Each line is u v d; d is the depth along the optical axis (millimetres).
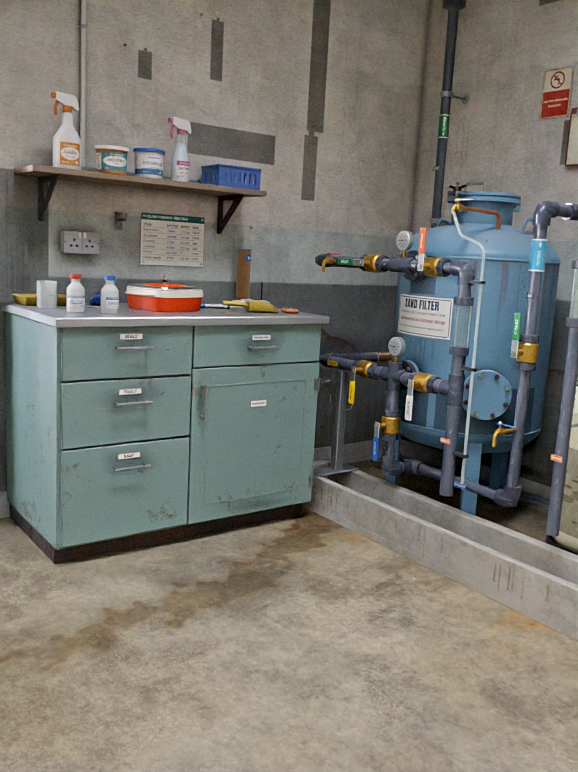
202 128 3227
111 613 2264
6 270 2845
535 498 3348
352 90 3666
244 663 2028
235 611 2318
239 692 1893
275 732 1742
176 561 2665
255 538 2920
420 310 3020
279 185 3507
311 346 3014
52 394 2476
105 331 2487
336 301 3829
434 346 2988
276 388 2944
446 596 2502
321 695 1899
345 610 2364
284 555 2770
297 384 3003
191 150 3213
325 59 3542
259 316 2836
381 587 2544
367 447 4127
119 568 2582
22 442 2773
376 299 3989
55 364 2436
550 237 3372
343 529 3067
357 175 3773
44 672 1935
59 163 2717
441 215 3881
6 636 2100
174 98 3129
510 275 2873
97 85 2931
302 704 1857
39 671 1938
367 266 3048
